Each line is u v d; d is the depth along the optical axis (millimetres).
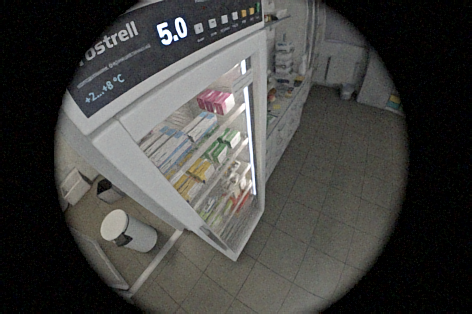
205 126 596
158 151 480
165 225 1892
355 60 2658
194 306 1305
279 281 1355
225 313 1241
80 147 725
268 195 1946
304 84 1965
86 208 2220
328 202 1760
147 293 1407
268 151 1585
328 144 2307
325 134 2445
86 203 2286
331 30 2529
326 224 1610
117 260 1661
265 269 1444
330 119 2652
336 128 2492
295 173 2084
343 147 2224
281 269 1420
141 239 1532
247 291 1343
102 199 2085
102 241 1836
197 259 1594
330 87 3323
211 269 1514
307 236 1572
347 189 1813
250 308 1244
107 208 2171
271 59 2038
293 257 1470
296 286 1301
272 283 1355
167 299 1362
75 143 697
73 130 670
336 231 1543
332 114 2729
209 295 1360
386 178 1786
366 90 2588
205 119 613
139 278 1509
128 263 1631
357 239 1443
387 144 2113
